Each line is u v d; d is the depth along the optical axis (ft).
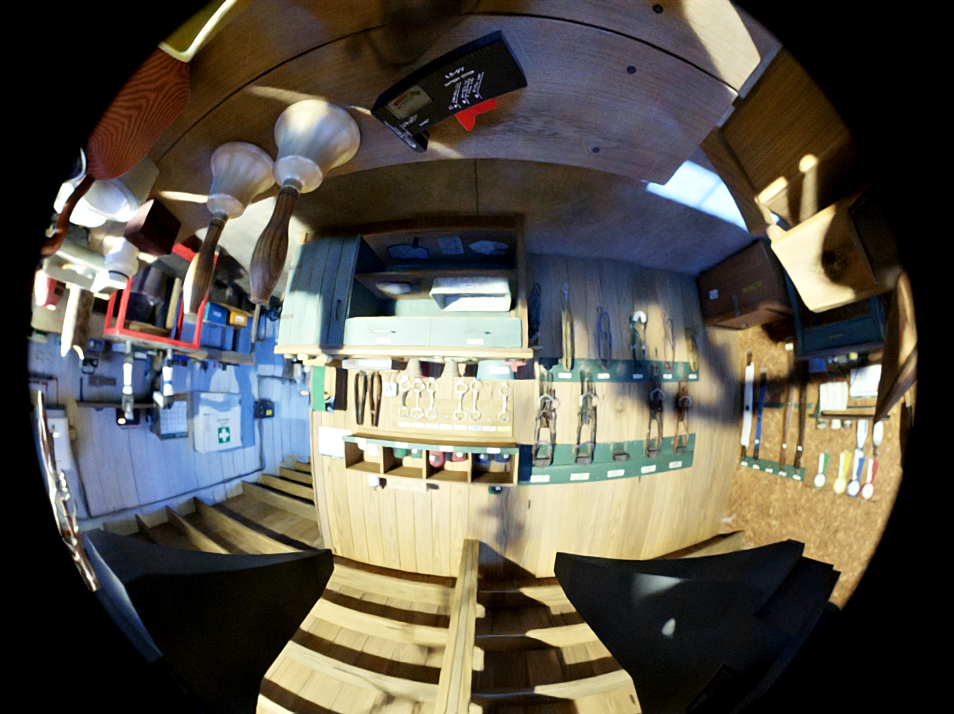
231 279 6.484
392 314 6.006
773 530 2.831
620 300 5.833
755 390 4.737
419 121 0.432
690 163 2.273
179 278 3.623
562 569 0.243
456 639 2.398
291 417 11.442
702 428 5.369
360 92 0.371
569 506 5.423
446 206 4.376
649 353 5.668
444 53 0.293
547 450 5.528
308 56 0.225
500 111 0.463
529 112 0.457
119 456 2.267
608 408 5.608
